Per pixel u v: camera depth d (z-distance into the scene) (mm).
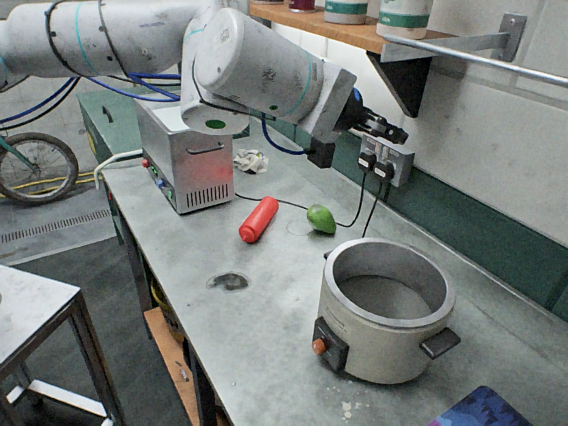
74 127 2948
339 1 794
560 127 663
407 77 817
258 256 998
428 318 631
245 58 450
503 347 799
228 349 764
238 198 1222
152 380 1684
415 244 995
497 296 835
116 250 2375
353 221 1097
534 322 781
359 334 648
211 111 536
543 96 674
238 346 771
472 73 767
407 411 678
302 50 517
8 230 2484
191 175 1070
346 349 676
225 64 446
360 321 634
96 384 1284
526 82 688
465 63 774
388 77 788
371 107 1020
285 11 945
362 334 644
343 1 791
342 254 766
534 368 762
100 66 593
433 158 898
